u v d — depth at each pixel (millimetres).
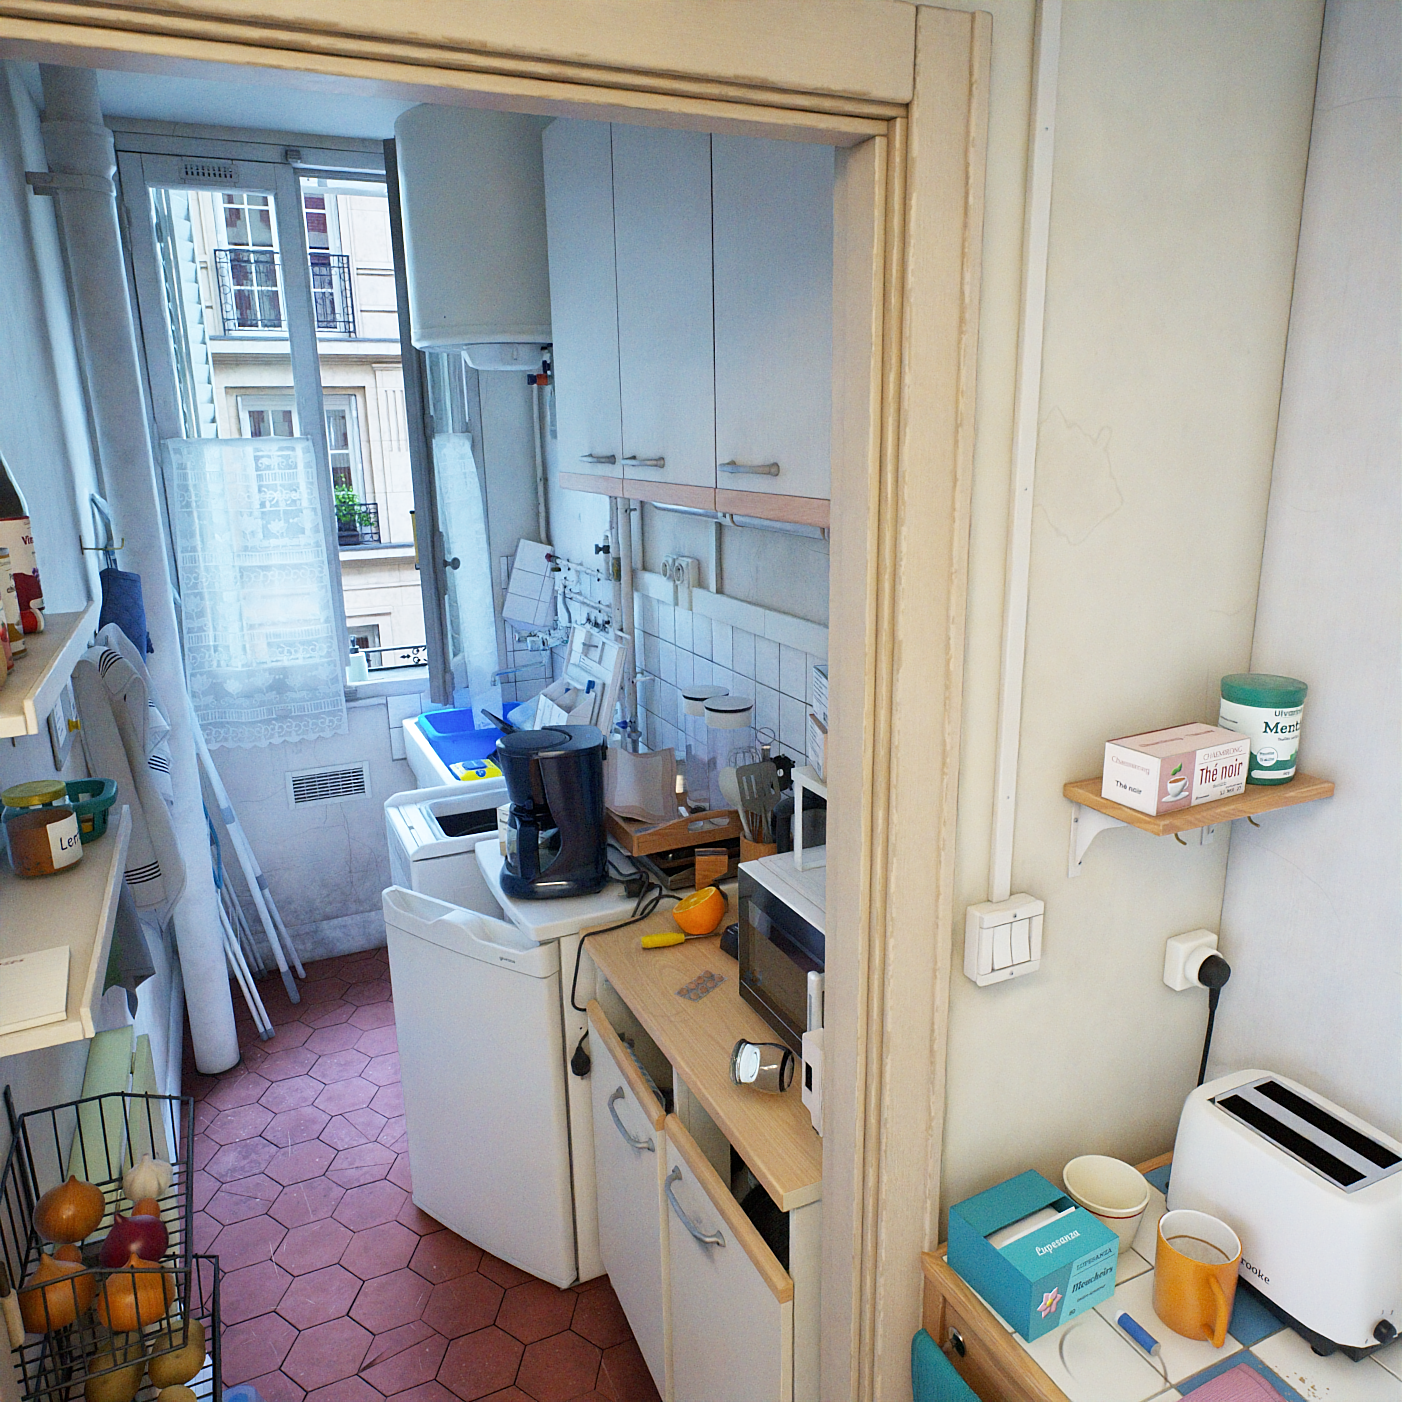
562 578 3546
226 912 3505
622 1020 2098
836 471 1055
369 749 3585
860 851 1078
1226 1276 1060
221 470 3177
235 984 3504
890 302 941
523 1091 2139
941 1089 1154
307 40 709
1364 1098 1178
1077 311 1027
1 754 1384
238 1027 3250
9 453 1730
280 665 3391
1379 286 1056
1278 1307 1087
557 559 3436
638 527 2830
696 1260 1668
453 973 2174
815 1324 1418
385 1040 3166
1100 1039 1282
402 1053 2362
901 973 1100
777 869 1669
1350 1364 1052
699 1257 1653
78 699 2088
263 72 724
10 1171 1159
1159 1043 1331
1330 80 1076
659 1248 1791
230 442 3186
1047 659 1110
